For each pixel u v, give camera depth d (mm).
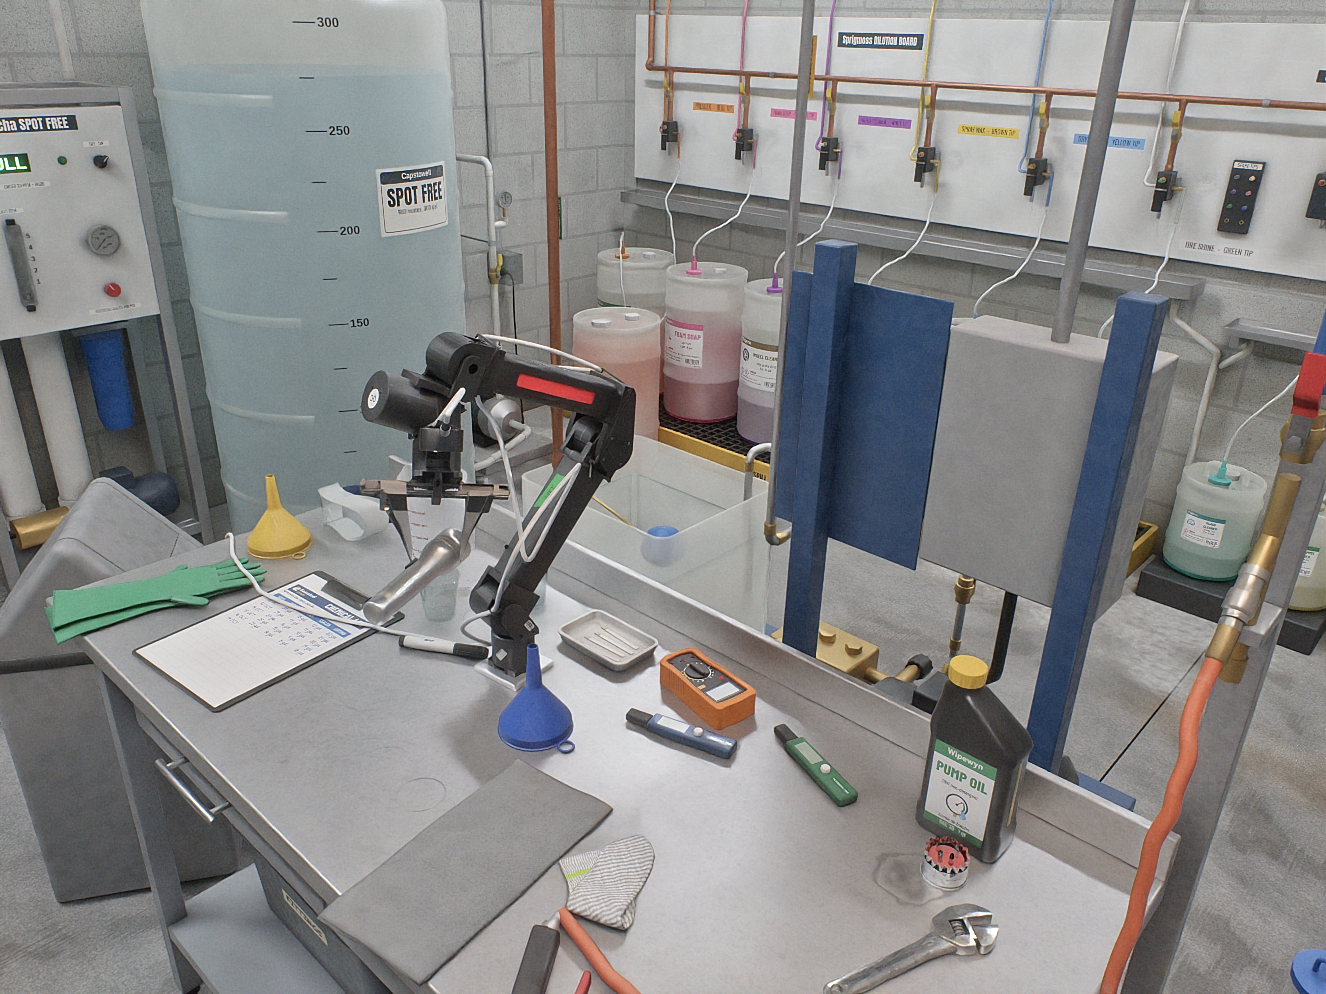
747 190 4509
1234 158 3192
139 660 1447
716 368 4460
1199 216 3308
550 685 1416
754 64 4293
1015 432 1209
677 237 4911
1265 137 3119
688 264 4587
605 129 4852
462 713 1353
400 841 1139
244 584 1618
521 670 1419
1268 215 3175
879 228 4112
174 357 3290
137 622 1538
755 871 1111
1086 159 1093
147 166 3409
